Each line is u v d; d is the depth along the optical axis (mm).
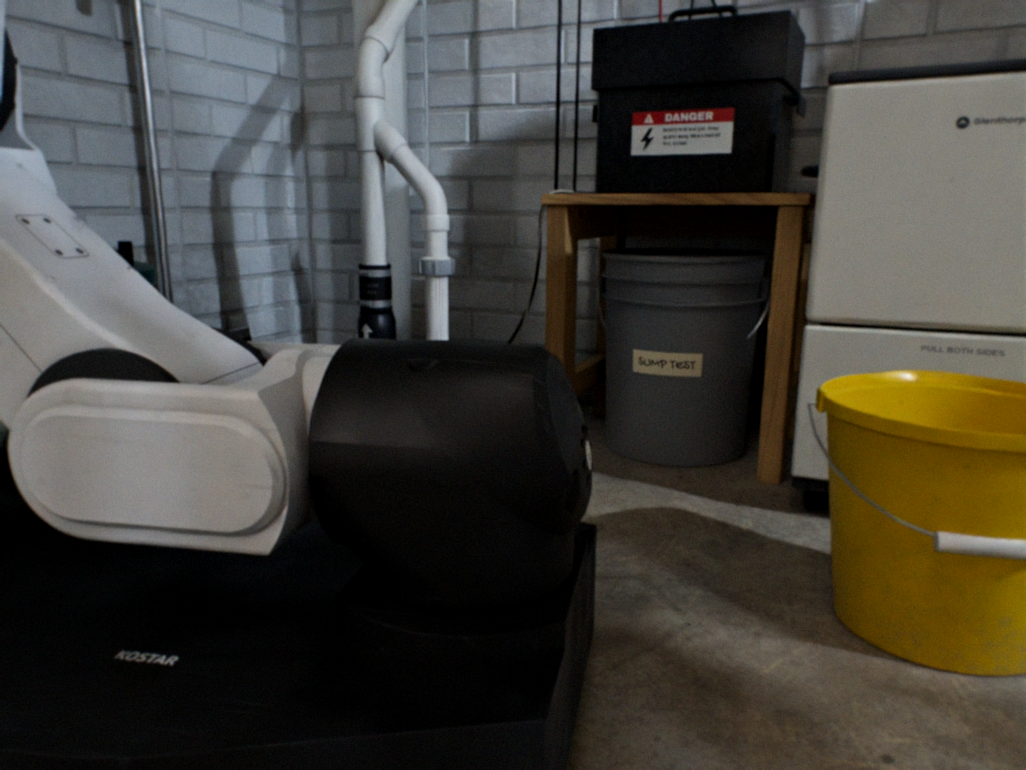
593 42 1408
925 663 833
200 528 537
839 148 1094
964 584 792
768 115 1324
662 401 1432
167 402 532
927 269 1080
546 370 547
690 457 1448
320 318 2159
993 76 1012
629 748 706
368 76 1474
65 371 567
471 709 474
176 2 1681
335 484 539
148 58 1579
